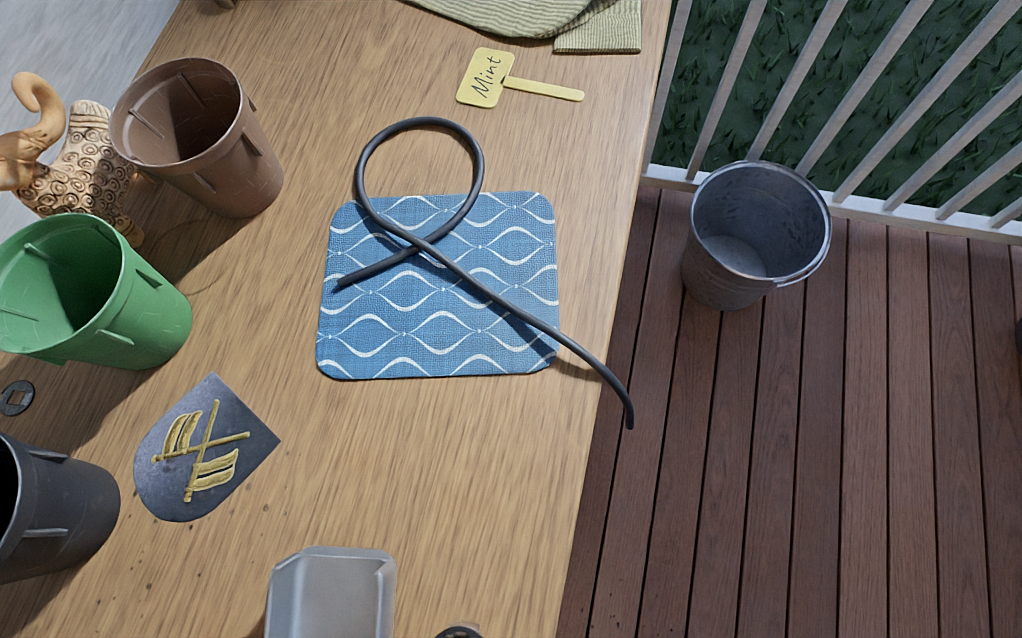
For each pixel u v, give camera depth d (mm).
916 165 1454
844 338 1257
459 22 483
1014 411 1173
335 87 463
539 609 316
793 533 1109
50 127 326
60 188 352
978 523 1099
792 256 1189
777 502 1130
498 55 465
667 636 1053
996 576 1064
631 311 1295
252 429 361
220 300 396
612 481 1203
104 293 383
